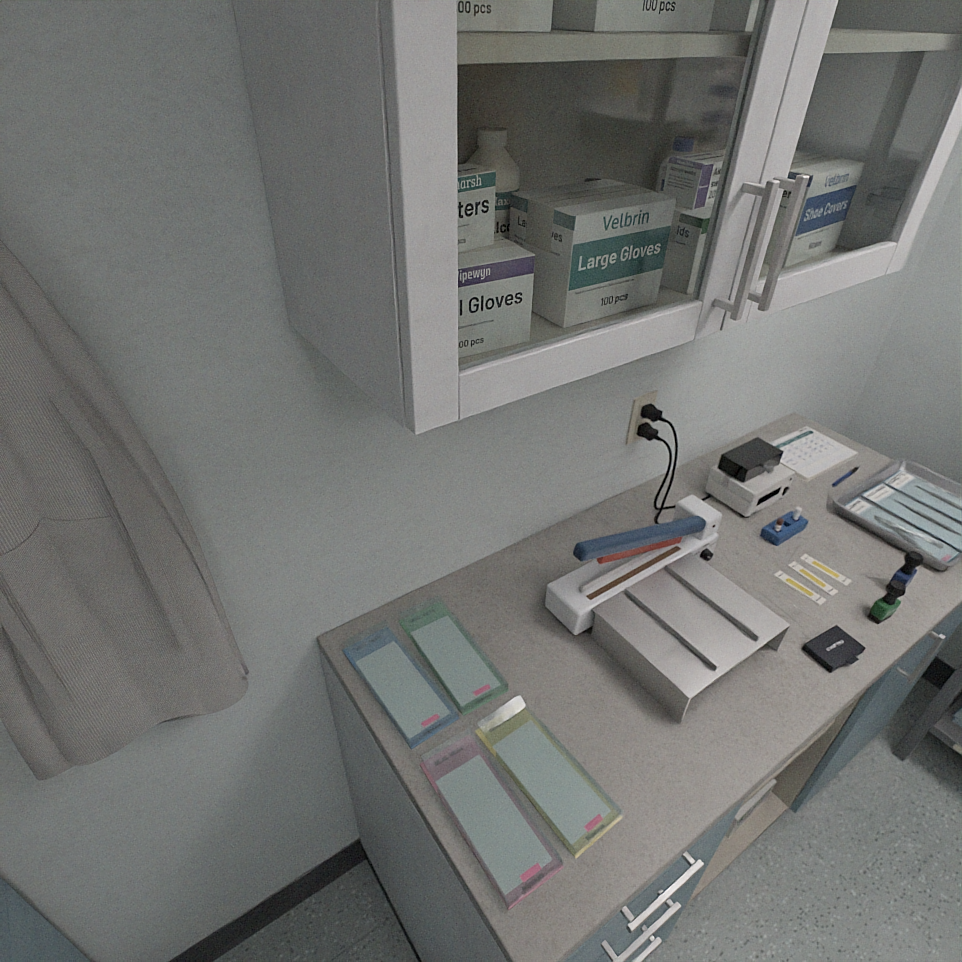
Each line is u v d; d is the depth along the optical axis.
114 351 0.706
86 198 0.621
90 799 1.027
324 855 1.565
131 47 0.582
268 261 0.752
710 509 1.253
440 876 0.938
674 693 0.993
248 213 0.712
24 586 0.715
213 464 0.846
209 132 0.651
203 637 0.909
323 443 0.931
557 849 0.856
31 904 1.072
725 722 1.013
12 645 0.758
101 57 0.574
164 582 0.808
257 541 0.954
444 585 1.239
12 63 0.543
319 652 1.164
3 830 0.958
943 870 1.681
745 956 1.520
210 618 0.903
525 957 0.758
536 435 1.203
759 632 1.072
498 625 1.162
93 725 0.875
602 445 1.346
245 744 1.178
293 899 1.579
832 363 1.793
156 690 0.925
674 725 1.007
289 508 0.956
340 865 1.630
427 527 1.159
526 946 0.767
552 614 1.185
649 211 0.742
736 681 1.076
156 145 0.631
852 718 1.449
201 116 0.640
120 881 1.173
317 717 1.262
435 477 1.104
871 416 2.026
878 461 1.612
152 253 0.678
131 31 0.577
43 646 0.769
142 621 0.844
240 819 1.288
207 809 1.211
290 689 1.171
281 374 0.836
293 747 1.267
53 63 0.558
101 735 0.893
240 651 1.049
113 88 0.590
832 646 1.119
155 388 0.752
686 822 0.888
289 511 0.959
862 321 1.765
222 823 1.261
